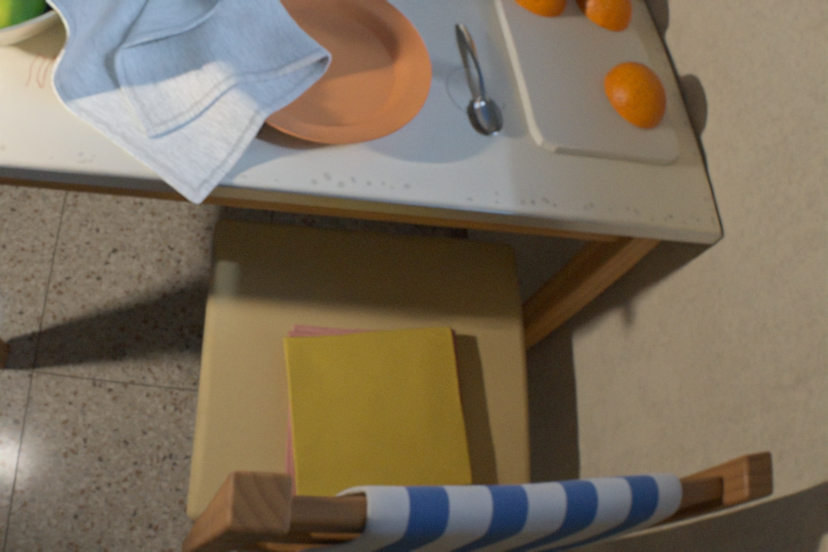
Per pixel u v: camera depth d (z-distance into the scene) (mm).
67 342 1251
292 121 555
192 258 1331
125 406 1193
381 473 674
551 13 625
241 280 810
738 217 502
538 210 536
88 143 568
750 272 476
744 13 489
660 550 522
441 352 736
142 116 573
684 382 557
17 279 1311
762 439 415
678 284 596
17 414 1184
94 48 600
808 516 327
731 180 517
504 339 766
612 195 542
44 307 1284
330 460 683
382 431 695
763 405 425
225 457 710
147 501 1111
